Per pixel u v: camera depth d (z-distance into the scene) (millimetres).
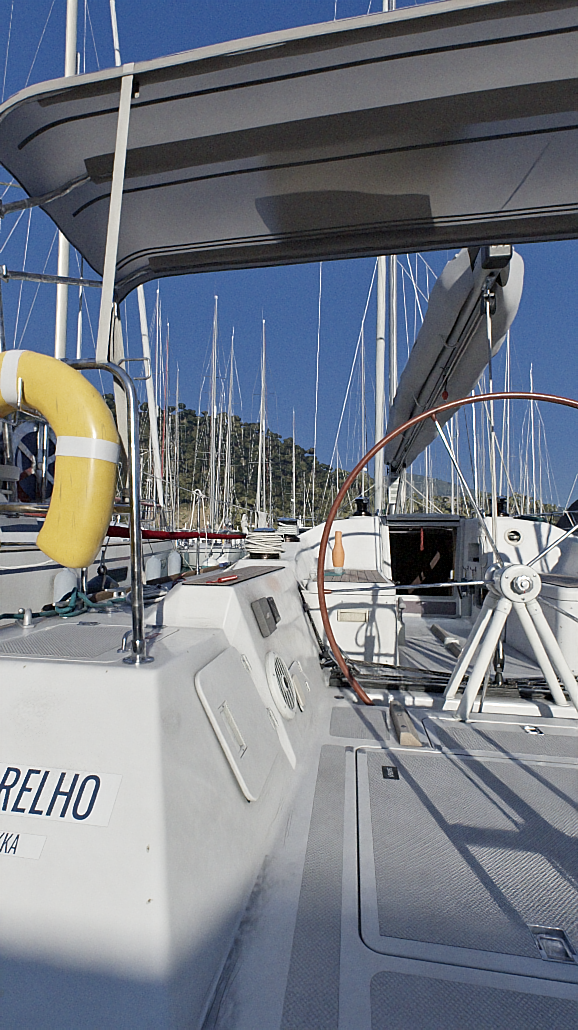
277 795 1145
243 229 1733
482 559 3586
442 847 1006
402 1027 629
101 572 2190
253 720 1188
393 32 1084
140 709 863
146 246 1826
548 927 799
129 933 647
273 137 1363
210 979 684
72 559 909
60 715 873
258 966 718
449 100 1270
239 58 1139
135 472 1007
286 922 802
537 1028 630
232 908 802
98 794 772
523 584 1722
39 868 712
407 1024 633
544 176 1479
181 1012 612
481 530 3599
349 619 2507
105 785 780
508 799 1198
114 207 1093
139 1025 585
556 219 1650
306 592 2548
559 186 1514
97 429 916
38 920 669
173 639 1202
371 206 1615
